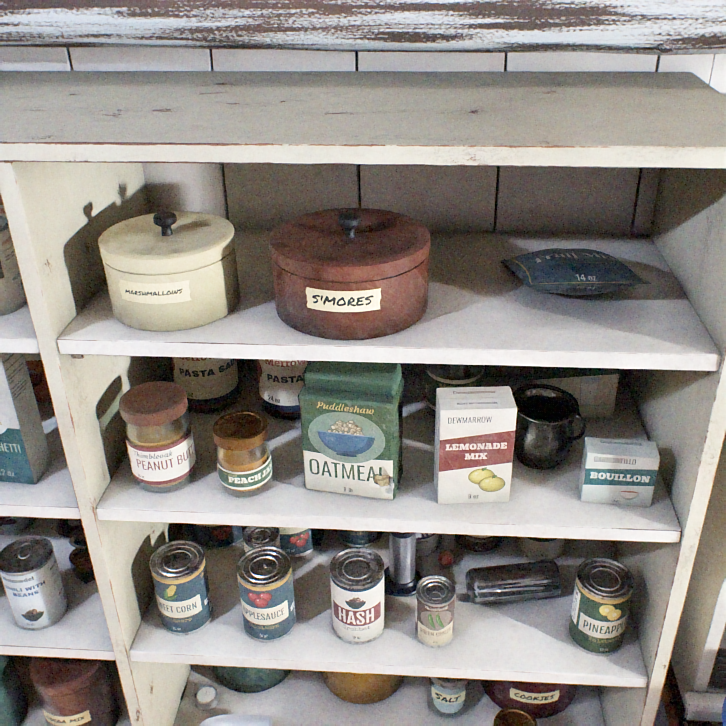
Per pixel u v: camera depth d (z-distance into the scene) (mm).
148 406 1003
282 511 1012
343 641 1161
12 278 951
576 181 1129
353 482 1019
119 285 900
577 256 954
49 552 1170
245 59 1081
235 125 832
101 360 1031
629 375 1251
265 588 1110
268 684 1417
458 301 973
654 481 990
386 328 894
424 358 881
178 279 886
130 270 880
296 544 1298
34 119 864
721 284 863
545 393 1094
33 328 926
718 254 874
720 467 1132
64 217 918
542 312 945
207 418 1193
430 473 1074
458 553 1312
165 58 1088
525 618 1194
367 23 935
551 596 1230
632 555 1206
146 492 1047
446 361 881
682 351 862
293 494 1040
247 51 1076
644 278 1023
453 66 1066
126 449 1124
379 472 1003
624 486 1000
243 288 1012
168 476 1032
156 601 1231
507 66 1061
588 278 909
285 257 874
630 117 840
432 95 941
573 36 938
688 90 947
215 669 1433
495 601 1201
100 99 944
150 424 990
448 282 1020
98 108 905
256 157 777
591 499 1016
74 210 943
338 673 1373
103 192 1024
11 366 992
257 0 921
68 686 1252
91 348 906
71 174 933
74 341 903
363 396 967
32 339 906
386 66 1072
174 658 1150
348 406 963
